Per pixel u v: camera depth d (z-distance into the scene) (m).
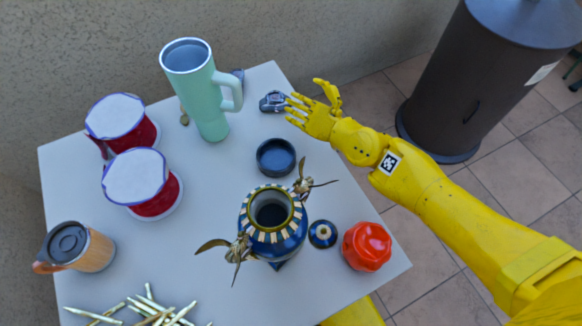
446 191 0.441
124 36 1.006
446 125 1.397
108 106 0.714
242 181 0.737
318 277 0.632
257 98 0.863
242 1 1.111
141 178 0.624
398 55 1.912
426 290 1.313
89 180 0.734
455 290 1.314
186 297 0.611
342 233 0.678
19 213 1.196
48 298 1.146
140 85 1.190
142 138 0.740
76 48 0.961
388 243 0.585
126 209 0.699
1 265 0.999
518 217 1.477
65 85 1.041
